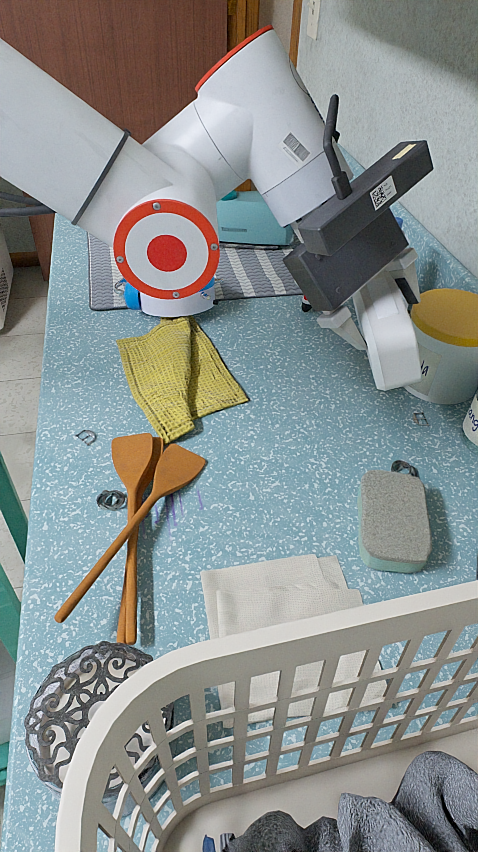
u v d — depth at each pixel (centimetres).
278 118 44.5
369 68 104.2
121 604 49.8
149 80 217.3
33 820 38.7
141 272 41.7
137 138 230.6
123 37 205.8
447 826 29.2
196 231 39.7
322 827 29.2
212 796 38.8
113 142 37.9
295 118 44.7
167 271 41.7
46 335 81.3
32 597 50.9
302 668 46.4
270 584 52.3
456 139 80.5
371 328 52.2
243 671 27.1
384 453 65.6
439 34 81.5
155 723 27.2
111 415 68.9
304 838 29.5
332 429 68.3
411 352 51.6
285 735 43.1
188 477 60.9
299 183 46.6
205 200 41.6
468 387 70.8
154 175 39.4
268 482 61.8
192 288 42.9
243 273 95.5
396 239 52.4
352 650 28.6
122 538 52.2
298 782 40.5
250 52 42.7
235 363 77.4
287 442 66.4
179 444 65.6
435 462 64.8
